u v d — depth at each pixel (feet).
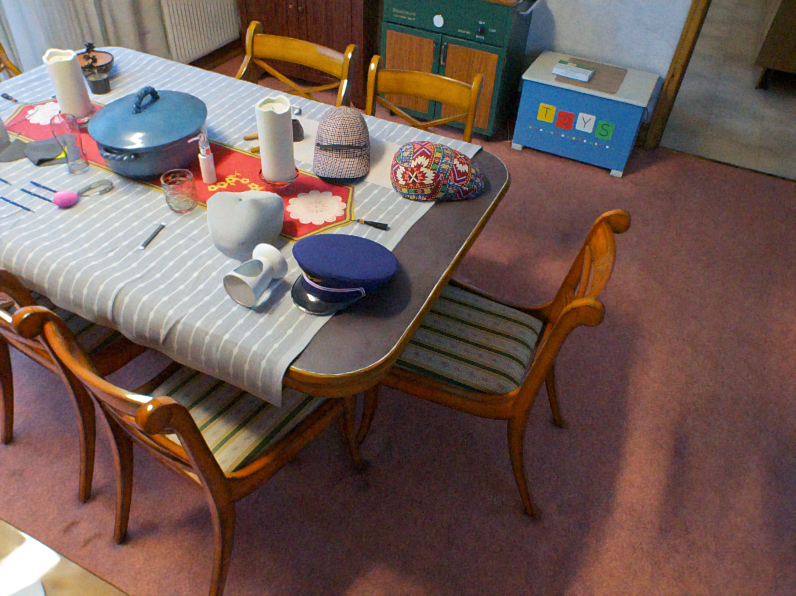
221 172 5.873
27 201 5.390
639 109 10.192
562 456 6.732
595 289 4.596
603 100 10.358
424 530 6.039
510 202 10.291
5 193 5.461
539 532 6.082
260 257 4.611
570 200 10.423
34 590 2.961
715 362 7.862
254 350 4.253
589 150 10.981
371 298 4.706
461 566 5.798
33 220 5.196
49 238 5.009
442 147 5.666
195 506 6.106
